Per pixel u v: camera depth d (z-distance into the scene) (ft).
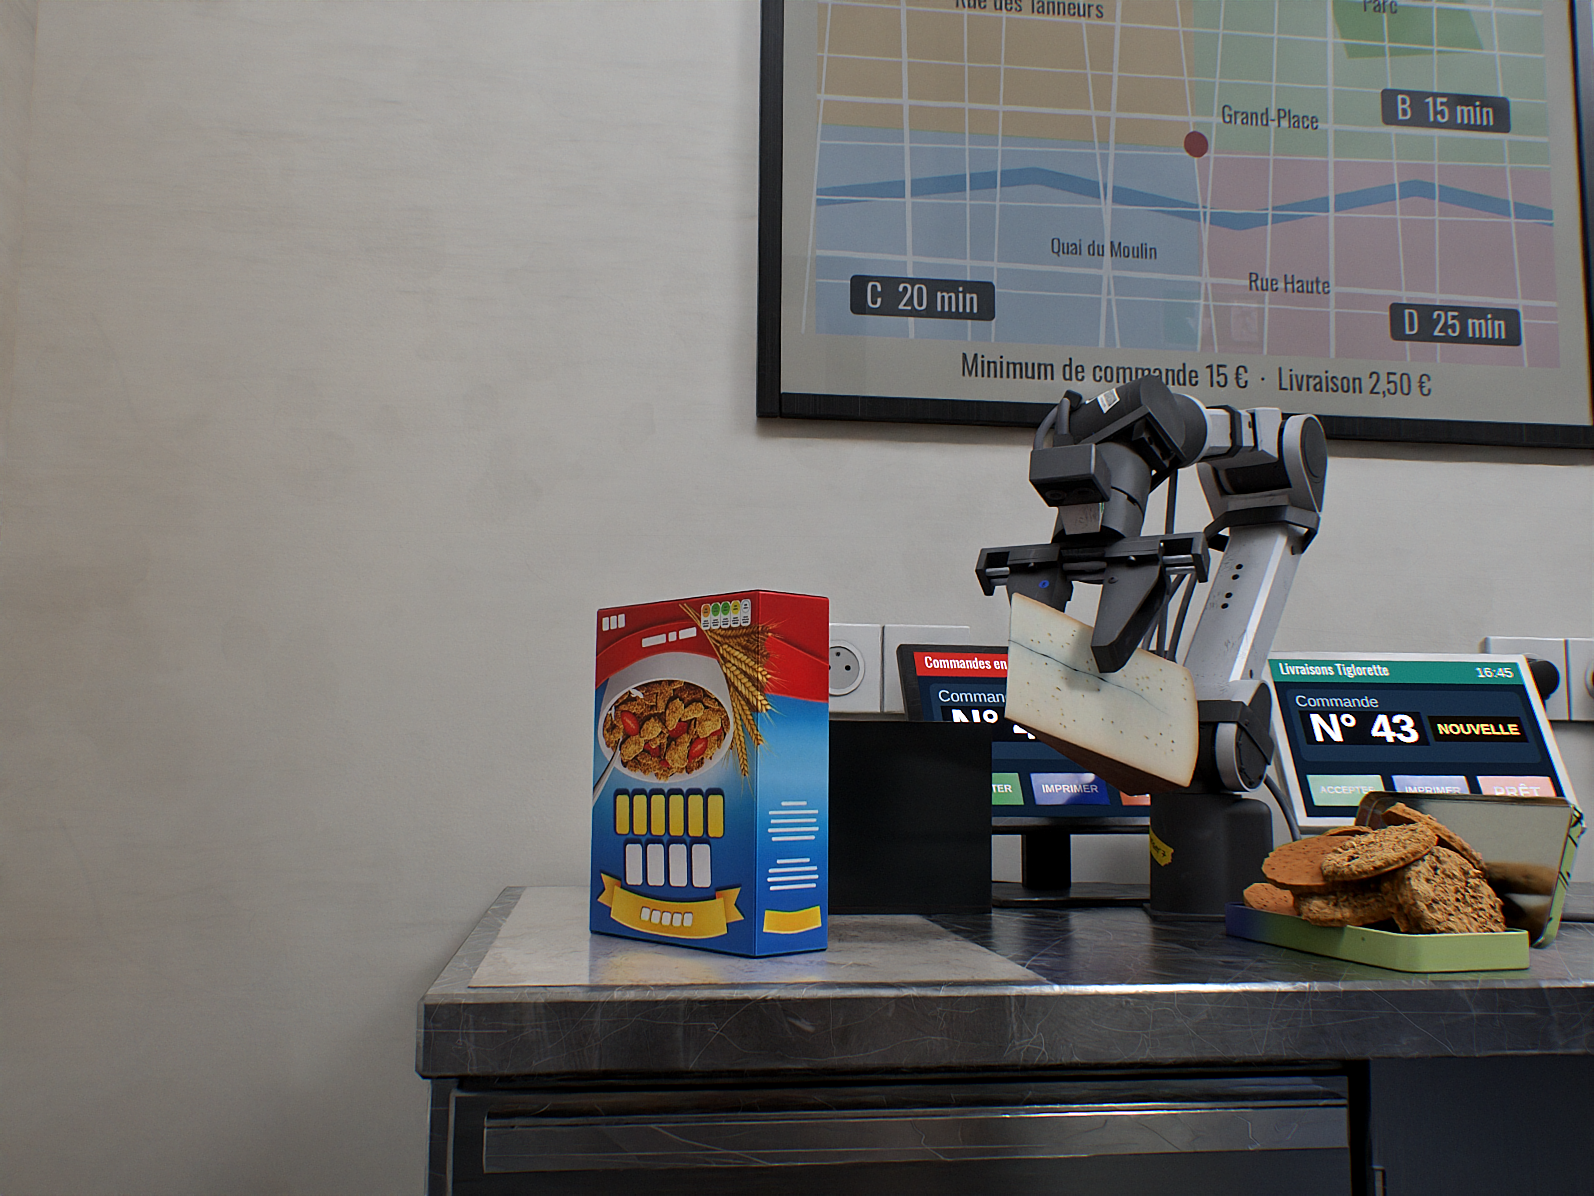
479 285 4.527
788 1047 2.378
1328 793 4.052
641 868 3.003
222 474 4.360
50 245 4.367
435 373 4.479
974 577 4.637
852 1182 2.496
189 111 4.467
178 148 4.450
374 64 4.560
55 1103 4.108
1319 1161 2.609
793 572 4.560
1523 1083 2.669
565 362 4.537
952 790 3.592
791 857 2.808
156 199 4.424
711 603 2.908
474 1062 2.310
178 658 4.285
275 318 4.432
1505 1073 2.667
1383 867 2.741
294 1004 4.222
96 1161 4.106
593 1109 2.396
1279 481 4.003
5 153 4.227
